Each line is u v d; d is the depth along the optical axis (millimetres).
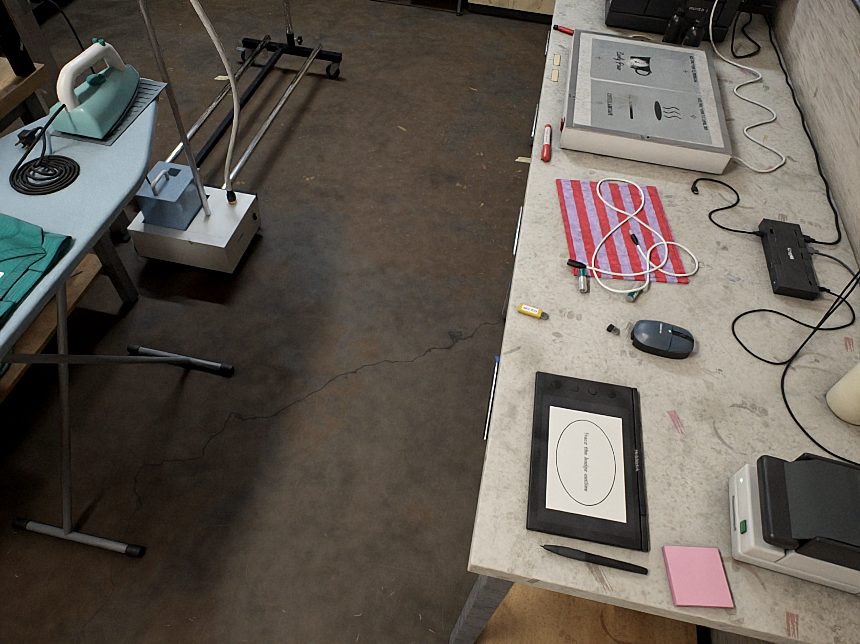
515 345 1018
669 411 952
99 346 2036
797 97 1607
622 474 869
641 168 1357
